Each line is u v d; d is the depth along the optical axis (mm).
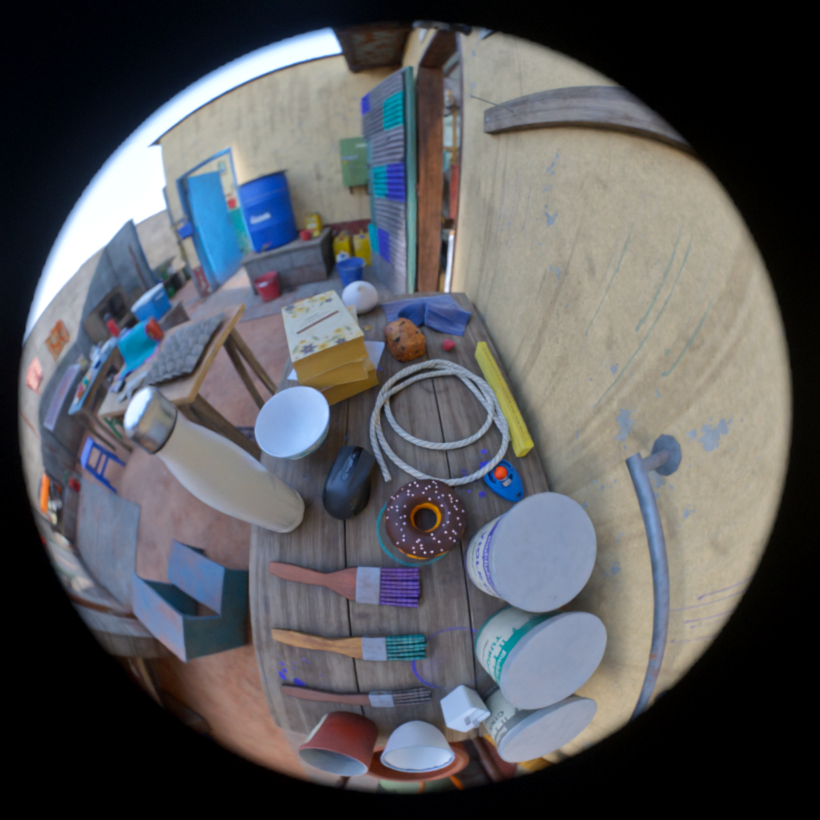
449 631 209
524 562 157
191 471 128
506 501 310
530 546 165
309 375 335
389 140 895
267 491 212
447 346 470
